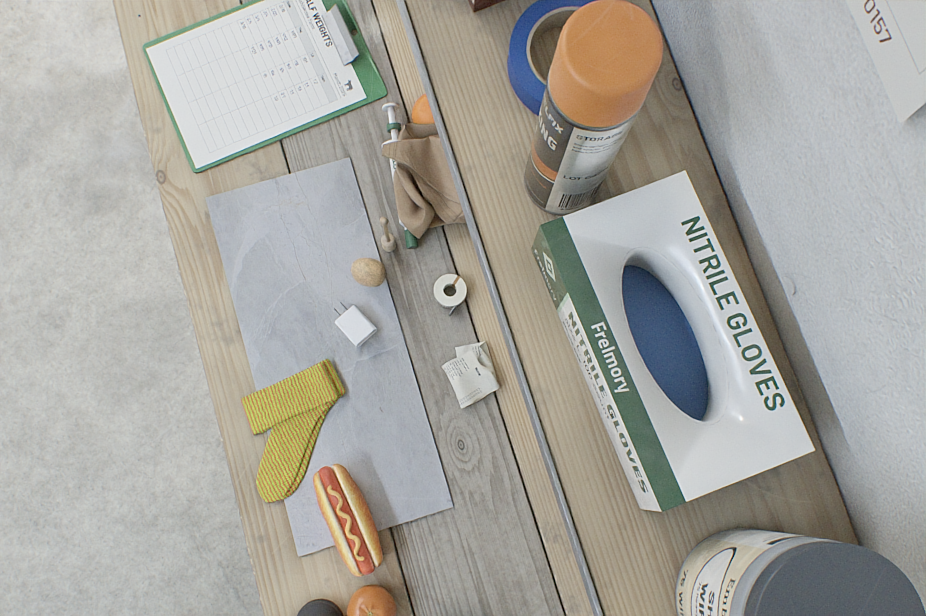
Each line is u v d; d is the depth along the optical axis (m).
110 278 2.104
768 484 0.660
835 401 0.630
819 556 0.485
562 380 0.676
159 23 1.252
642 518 0.655
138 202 2.143
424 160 1.168
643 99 0.524
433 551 1.105
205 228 1.191
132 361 2.063
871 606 0.479
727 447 0.601
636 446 0.601
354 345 1.155
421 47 0.732
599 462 0.663
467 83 0.726
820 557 0.485
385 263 1.181
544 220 0.702
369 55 1.239
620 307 0.621
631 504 0.657
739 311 0.620
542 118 0.578
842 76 0.501
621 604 0.642
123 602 1.953
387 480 1.119
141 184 2.152
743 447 0.601
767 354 0.614
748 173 0.660
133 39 1.247
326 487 1.073
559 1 0.713
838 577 0.483
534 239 0.699
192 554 1.975
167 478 2.008
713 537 0.633
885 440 0.575
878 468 0.595
